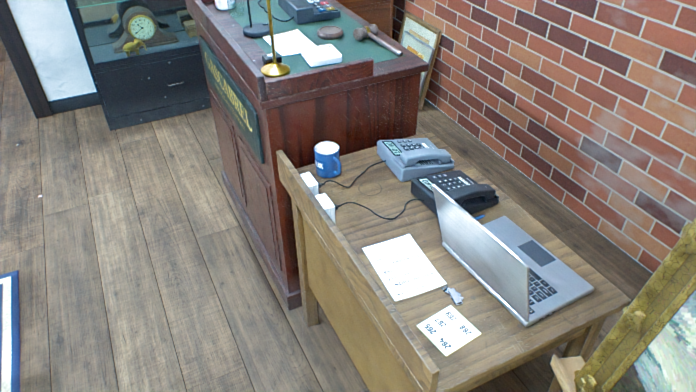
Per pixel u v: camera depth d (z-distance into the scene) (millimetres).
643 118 2215
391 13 3611
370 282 1251
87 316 2250
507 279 1203
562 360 1216
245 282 2390
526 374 2000
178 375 2018
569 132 2611
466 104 3324
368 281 1254
